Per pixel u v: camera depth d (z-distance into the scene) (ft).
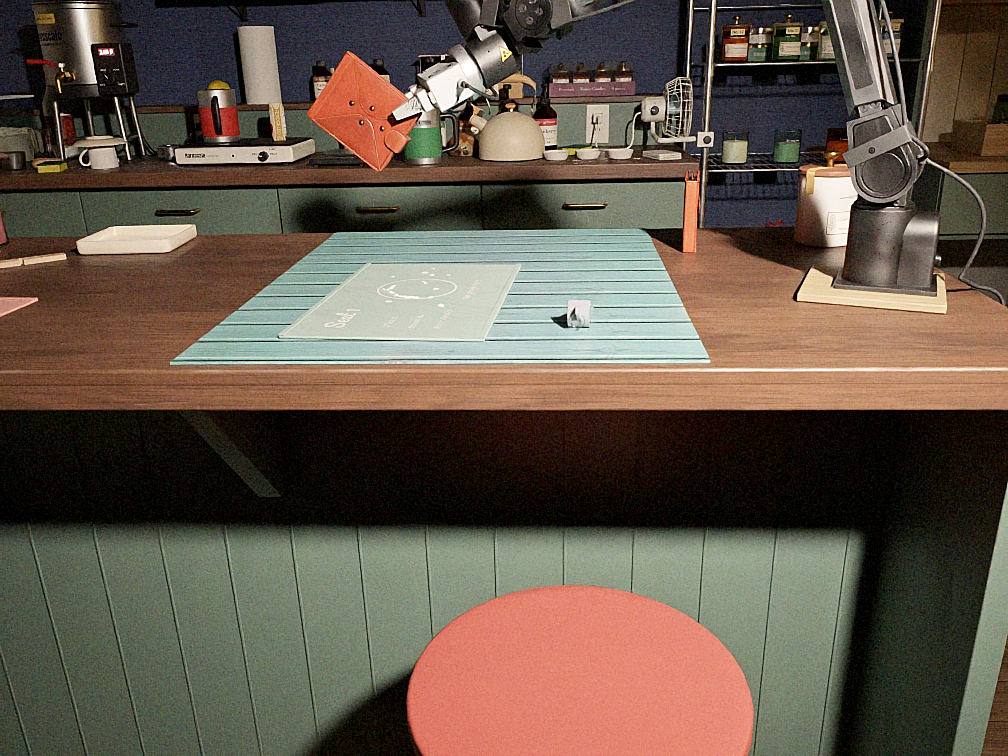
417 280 3.265
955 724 2.843
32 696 4.068
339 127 3.463
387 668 3.885
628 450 3.424
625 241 3.903
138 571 3.774
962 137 8.024
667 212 7.612
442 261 3.610
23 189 7.881
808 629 3.677
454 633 2.726
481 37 3.367
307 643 3.853
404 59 9.028
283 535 3.663
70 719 4.106
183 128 8.926
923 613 3.092
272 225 7.865
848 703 3.804
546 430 3.414
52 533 3.729
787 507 3.474
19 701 4.084
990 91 8.708
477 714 2.387
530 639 2.693
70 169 7.938
